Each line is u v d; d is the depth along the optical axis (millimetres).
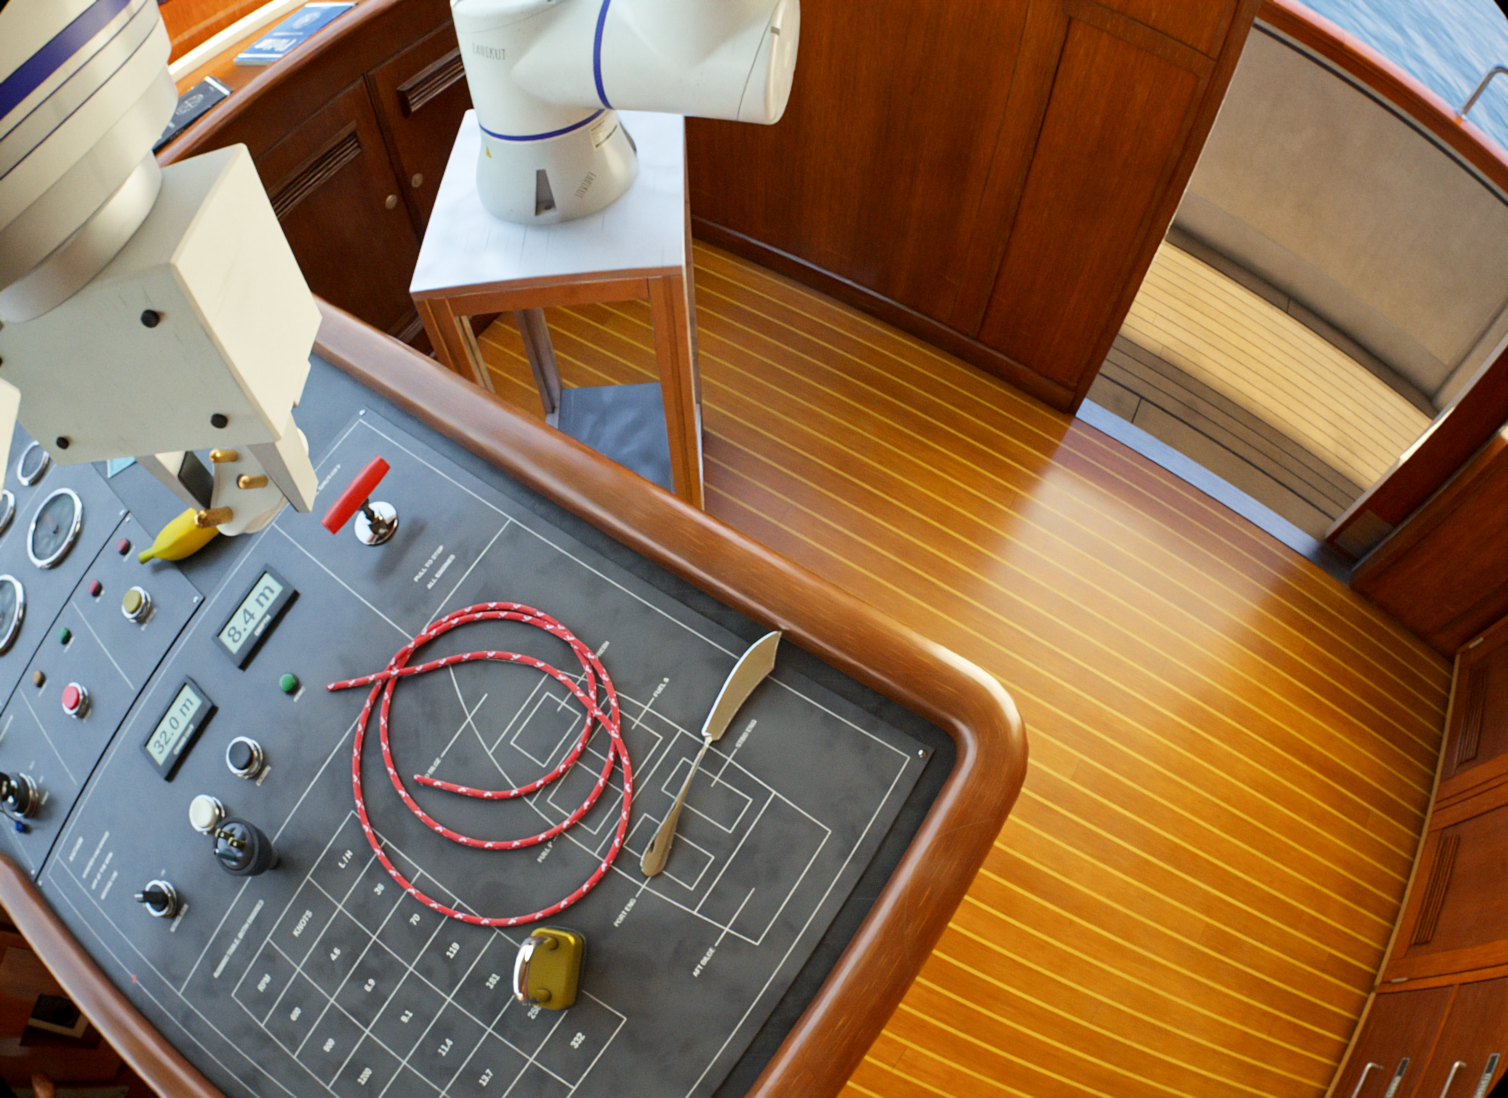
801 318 1913
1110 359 1884
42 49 92
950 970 1284
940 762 553
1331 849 1338
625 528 607
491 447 638
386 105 1256
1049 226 1437
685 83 706
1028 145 1311
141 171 158
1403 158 1434
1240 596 1603
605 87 725
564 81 724
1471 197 1343
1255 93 1620
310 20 1102
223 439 218
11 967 516
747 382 1826
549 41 689
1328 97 1472
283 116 1067
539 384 1539
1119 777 1436
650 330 1894
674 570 608
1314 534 1673
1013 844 1386
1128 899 1328
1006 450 1756
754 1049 464
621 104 754
